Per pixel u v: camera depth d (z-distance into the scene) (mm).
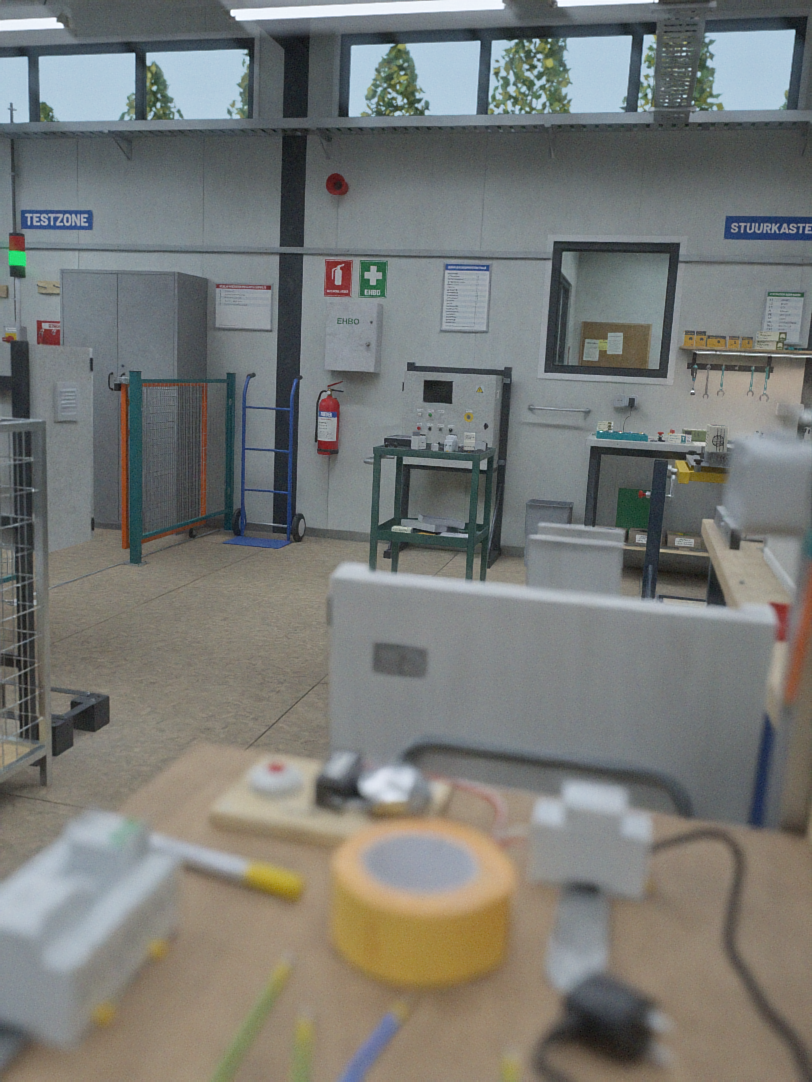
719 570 2003
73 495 2858
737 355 5887
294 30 6180
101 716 3128
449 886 675
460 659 1139
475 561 6200
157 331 6355
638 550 6230
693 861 764
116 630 4251
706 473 3844
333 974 600
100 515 6688
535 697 1127
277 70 6322
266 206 6490
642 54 5790
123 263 6823
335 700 1198
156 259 6754
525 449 6311
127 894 587
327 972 602
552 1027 530
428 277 6290
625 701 1100
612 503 6224
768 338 5710
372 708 1188
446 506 6509
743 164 5708
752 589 1750
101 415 6560
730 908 679
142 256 6777
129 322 6395
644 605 1076
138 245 6748
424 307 6329
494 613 1113
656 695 1088
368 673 1176
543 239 6067
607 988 547
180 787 850
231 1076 510
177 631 4282
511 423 6306
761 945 654
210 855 709
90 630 4231
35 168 6877
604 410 6142
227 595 4982
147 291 6327
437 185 6180
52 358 2695
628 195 5898
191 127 6245
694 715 1083
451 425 6007
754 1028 569
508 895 610
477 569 5952
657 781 1100
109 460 6601
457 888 609
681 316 5933
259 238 6539
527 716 1136
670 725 1093
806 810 825
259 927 646
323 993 581
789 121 5373
